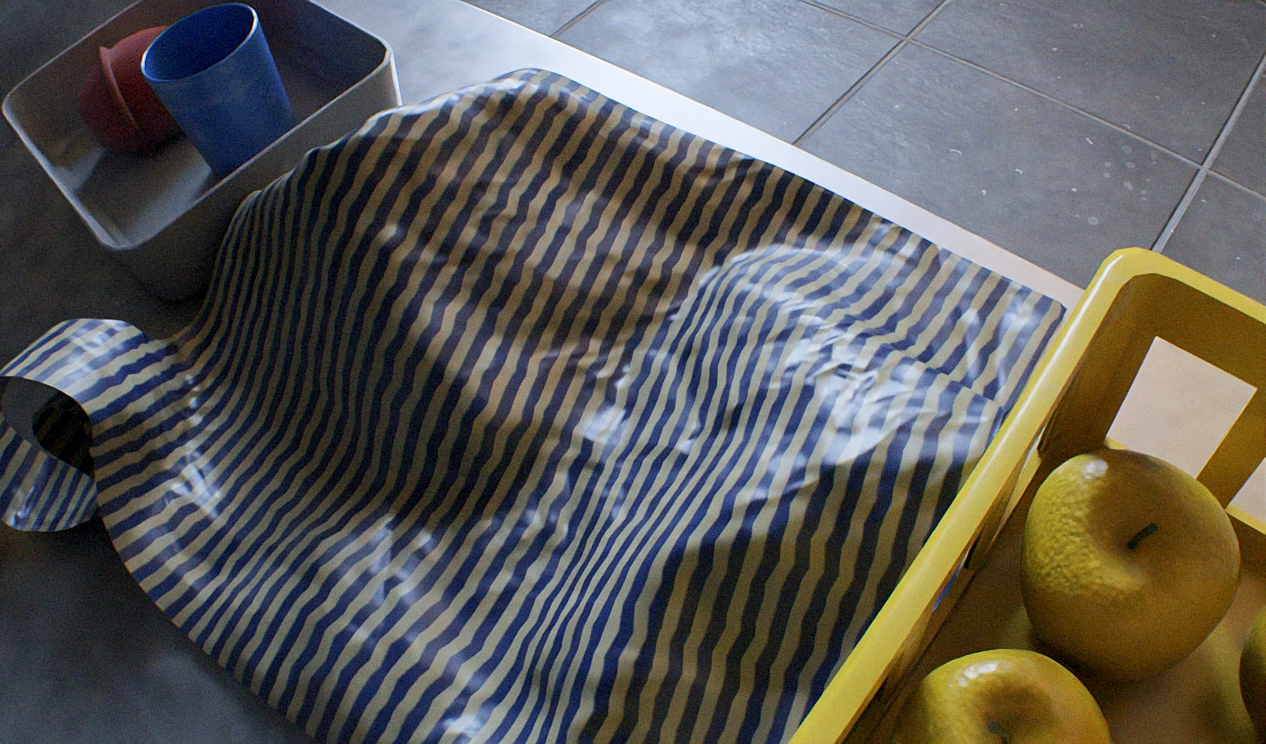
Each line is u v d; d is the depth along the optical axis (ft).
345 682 1.000
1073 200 2.401
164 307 1.428
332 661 1.014
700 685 0.931
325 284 1.176
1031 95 2.649
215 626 1.082
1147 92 2.616
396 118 1.178
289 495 1.192
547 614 1.042
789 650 0.939
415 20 1.795
